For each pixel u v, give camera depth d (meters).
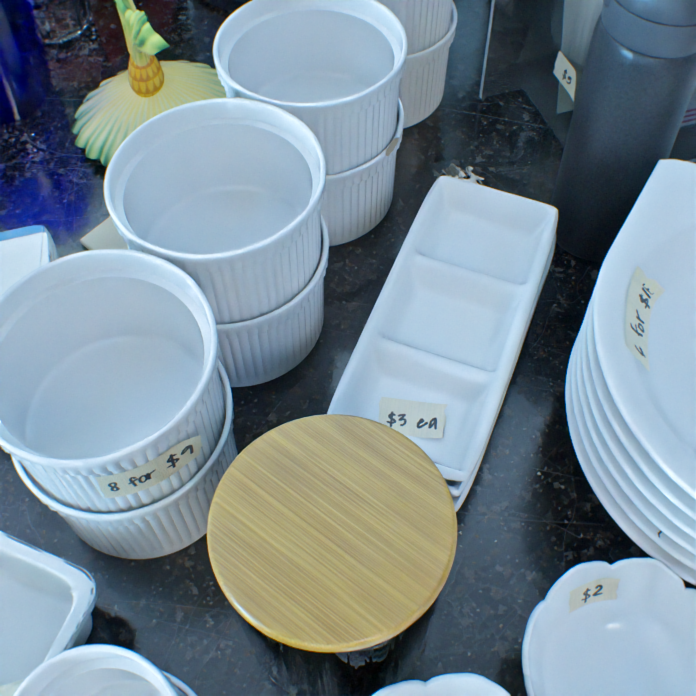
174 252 0.426
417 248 0.523
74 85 0.702
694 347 0.448
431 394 0.482
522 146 0.655
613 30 0.451
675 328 0.449
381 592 0.334
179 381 0.464
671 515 0.392
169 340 0.475
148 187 0.501
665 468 0.375
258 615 0.329
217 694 0.436
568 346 0.554
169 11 0.757
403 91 0.634
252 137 0.504
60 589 0.446
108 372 0.467
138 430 0.448
